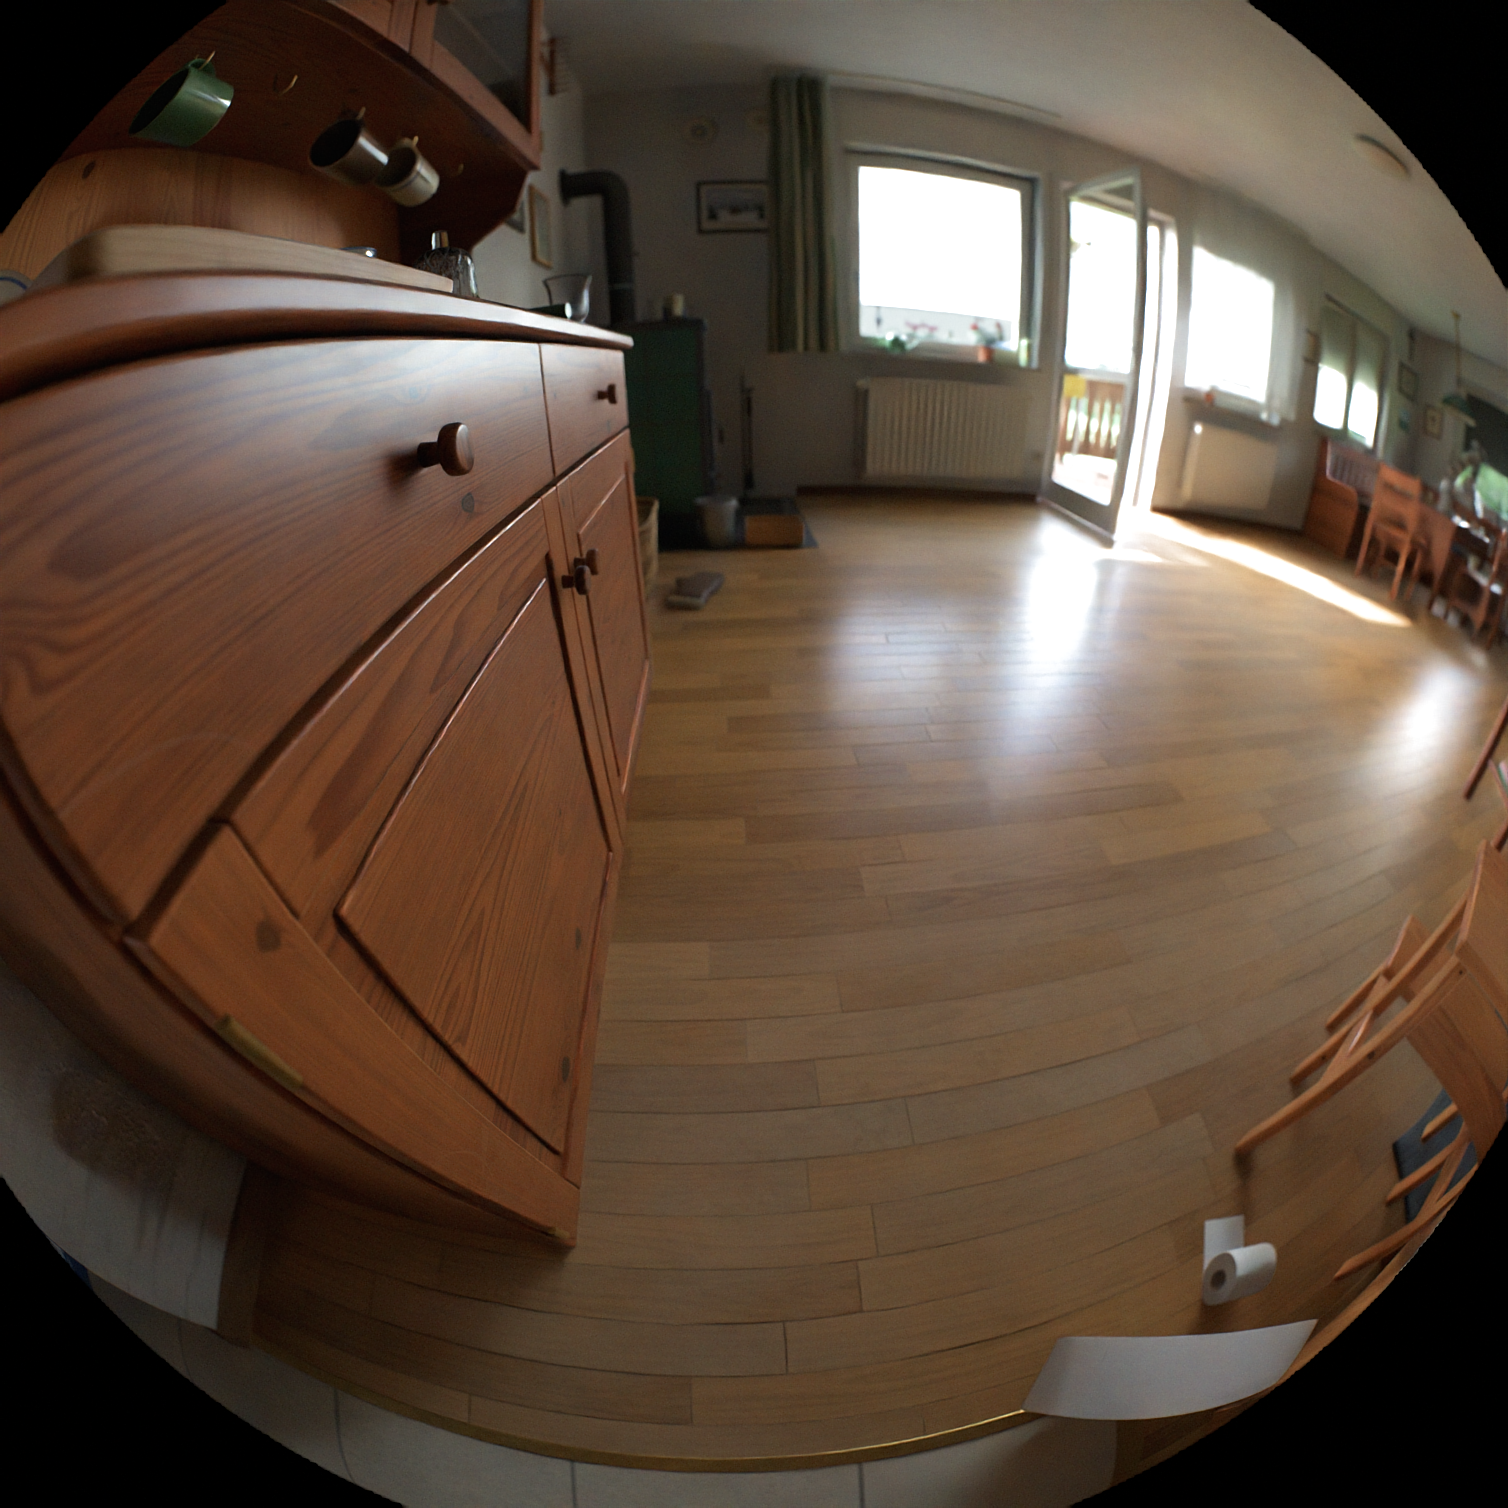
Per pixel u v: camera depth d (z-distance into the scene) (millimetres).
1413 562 2892
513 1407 276
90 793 100
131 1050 195
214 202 349
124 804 113
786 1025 741
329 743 229
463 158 645
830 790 1161
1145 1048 631
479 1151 301
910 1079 658
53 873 91
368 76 305
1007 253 2599
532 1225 368
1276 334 2623
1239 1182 412
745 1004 772
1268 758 1145
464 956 347
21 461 64
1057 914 861
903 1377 323
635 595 1186
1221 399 2967
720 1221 512
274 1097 174
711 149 2218
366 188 643
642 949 856
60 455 79
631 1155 583
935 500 3280
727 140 2188
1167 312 2655
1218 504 3201
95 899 100
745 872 988
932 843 1023
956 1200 509
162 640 132
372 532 264
